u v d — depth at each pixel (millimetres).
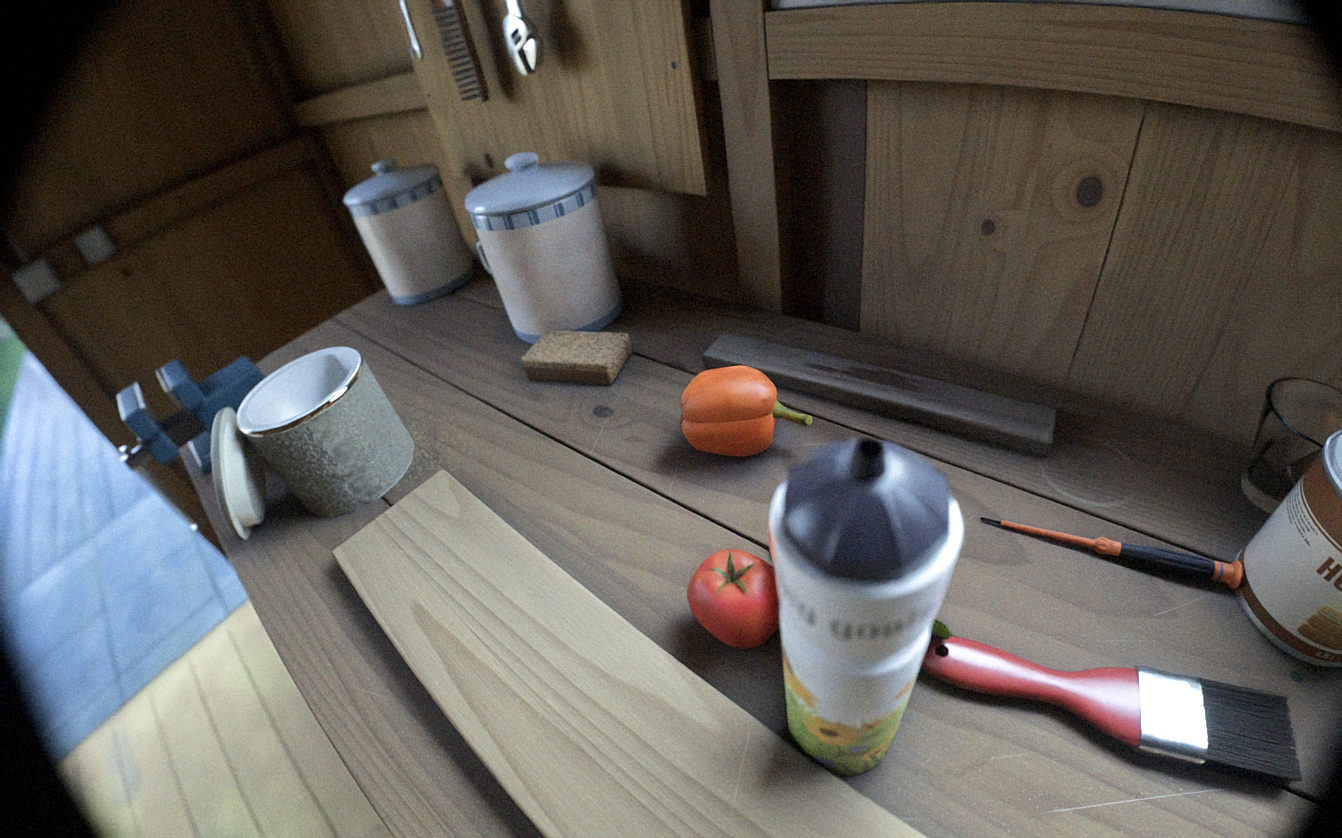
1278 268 343
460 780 296
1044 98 388
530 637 343
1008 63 360
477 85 655
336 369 513
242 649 1365
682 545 411
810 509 164
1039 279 478
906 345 619
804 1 429
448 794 290
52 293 923
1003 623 326
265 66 1128
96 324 1015
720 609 313
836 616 167
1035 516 382
